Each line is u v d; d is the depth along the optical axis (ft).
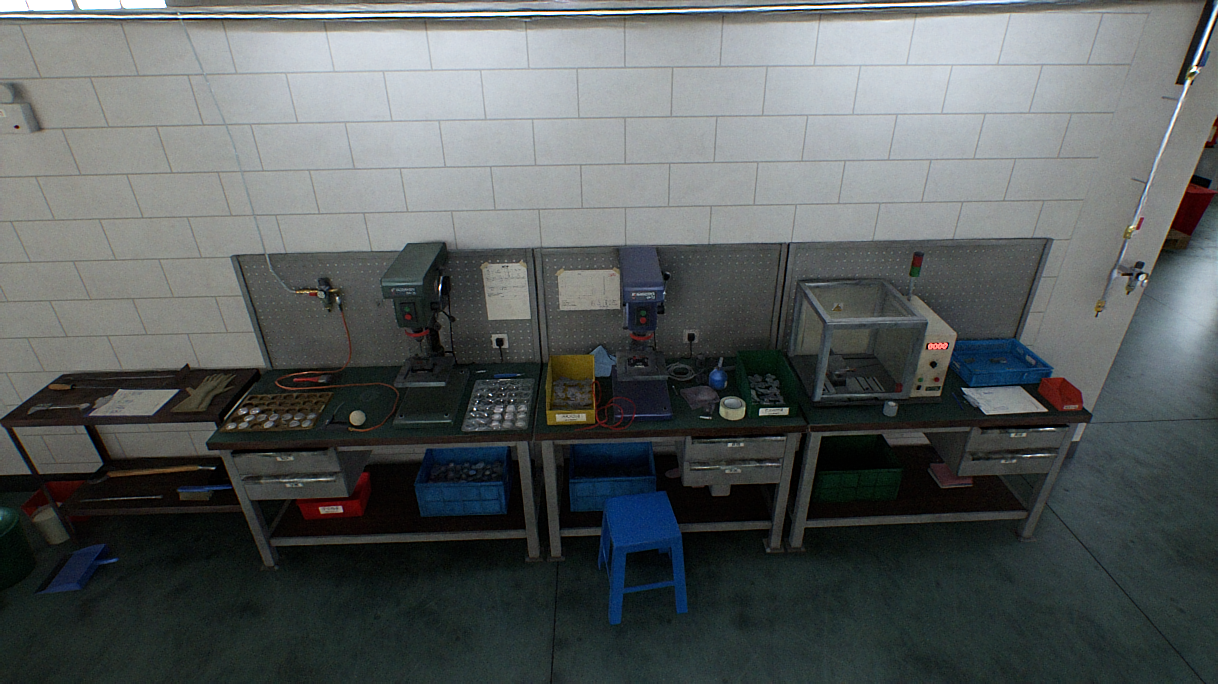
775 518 9.987
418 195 9.257
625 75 8.580
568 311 10.155
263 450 8.845
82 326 10.043
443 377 8.958
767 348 10.648
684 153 9.123
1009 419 9.116
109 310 9.929
